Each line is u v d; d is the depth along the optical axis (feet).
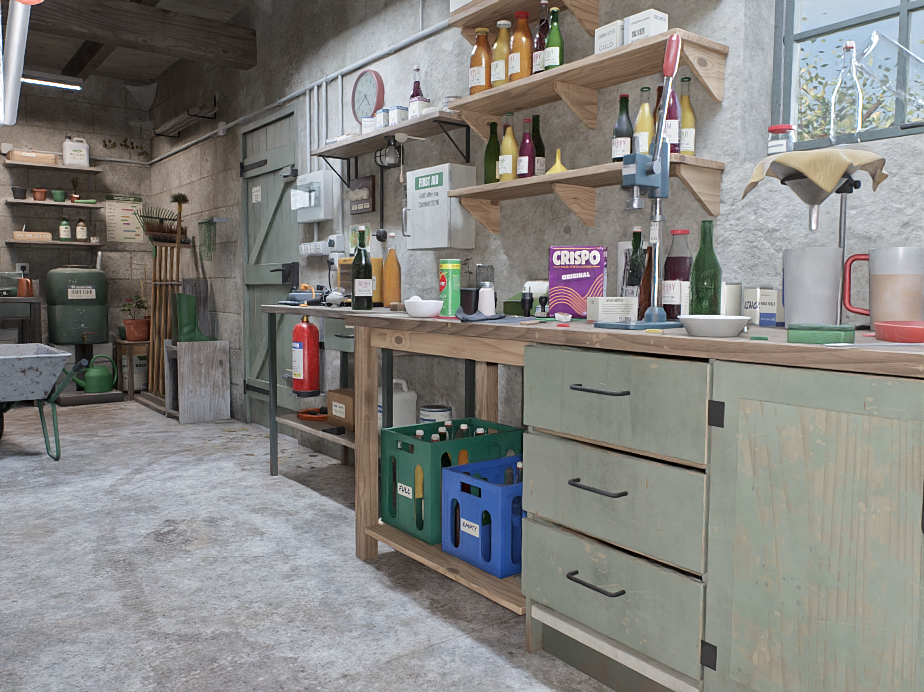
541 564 6.010
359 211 12.136
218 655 6.225
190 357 16.631
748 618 4.535
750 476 4.484
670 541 4.984
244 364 16.628
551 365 5.821
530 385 6.025
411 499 7.950
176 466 12.720
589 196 8.086
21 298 18.415
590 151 8.191
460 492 7.242
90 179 20.935
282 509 10.303
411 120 9.791
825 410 4.103
